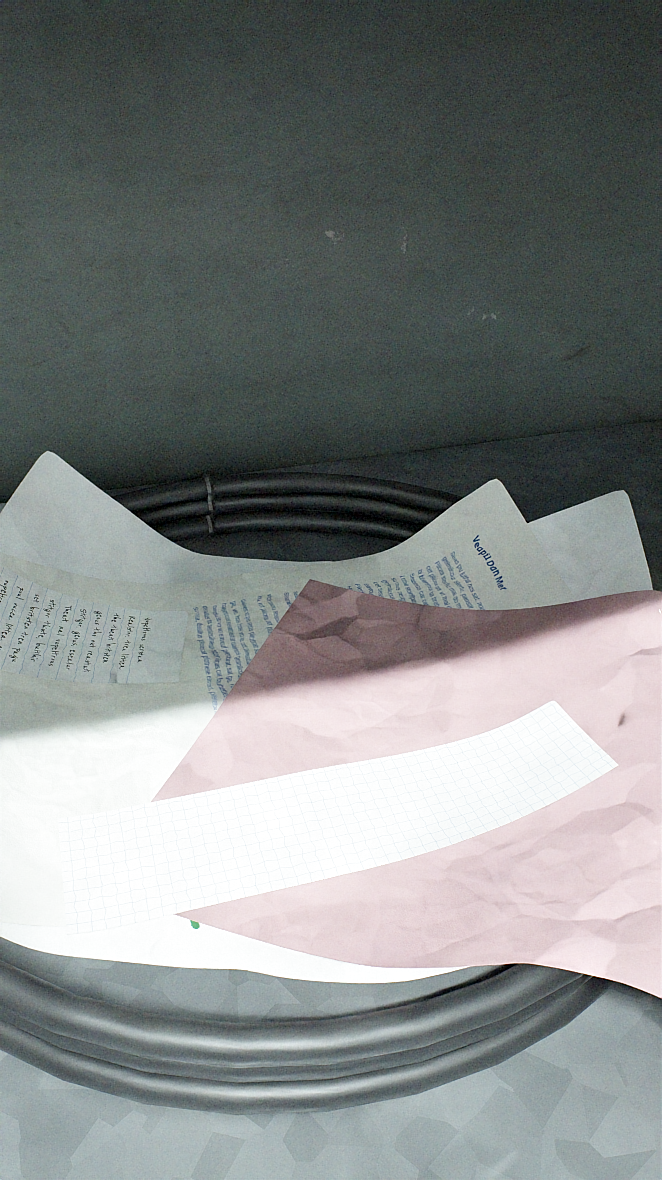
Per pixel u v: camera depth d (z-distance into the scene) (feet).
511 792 1.350
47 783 1.385
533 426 2.329
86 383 1.989
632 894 1.095
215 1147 0.997
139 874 1.262
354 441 2.222
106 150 1.775
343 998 1.132
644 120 2.012
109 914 1.213
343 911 1.208
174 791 1.381
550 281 2.144
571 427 2.360
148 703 1.532
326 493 1.893
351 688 1.559
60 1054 1.036
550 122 1.962
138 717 1.507
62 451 2.050
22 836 1.298
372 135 1.884
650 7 1.897
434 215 1.999
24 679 1.547
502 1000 1.003
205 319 1.985
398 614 1.716
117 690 1.556
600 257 2.146
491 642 1.626
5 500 2.073
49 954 1.176
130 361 1.989
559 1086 1.050
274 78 1.786
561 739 1.405
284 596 1.752
